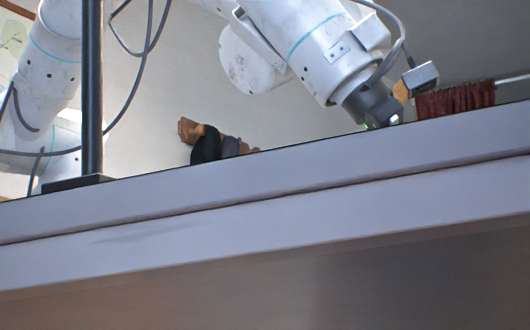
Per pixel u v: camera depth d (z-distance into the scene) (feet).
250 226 3.038
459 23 18.274
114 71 14.031
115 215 3.214
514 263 3.972
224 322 4.998
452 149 2.771
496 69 20.270
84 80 3.497
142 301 4.439
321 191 2.957
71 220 3.286
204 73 15.658
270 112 16.945
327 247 2.976
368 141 2.882
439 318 5.091
